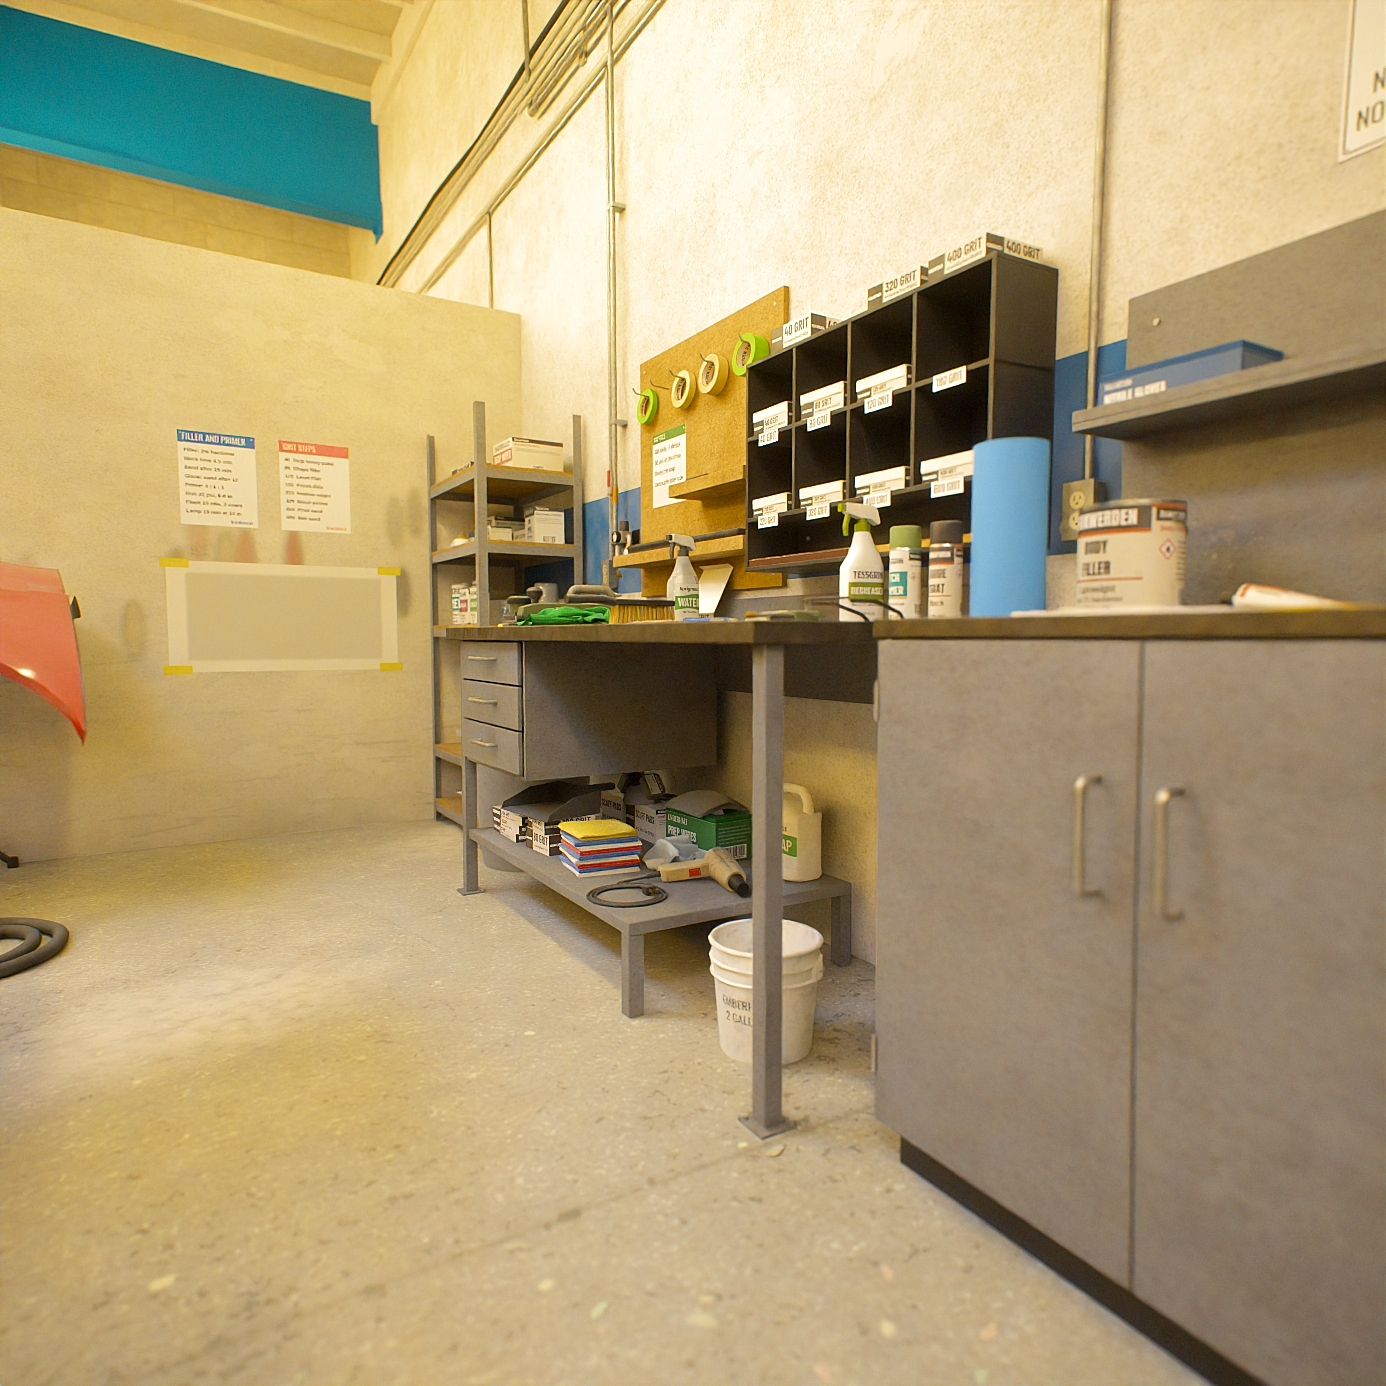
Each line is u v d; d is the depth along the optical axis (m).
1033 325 1.864
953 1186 1.434
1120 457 1.789
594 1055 1.918
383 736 4.260
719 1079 1.815
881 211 2.333
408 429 4.252
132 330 3.690
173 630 3.806
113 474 3.678
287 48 6.271
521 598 3.033
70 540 3.617
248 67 6.316
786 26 2.643
